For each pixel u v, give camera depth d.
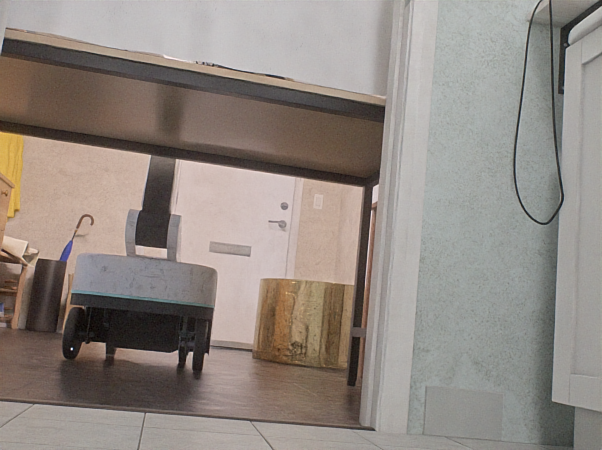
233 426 1.207
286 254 4.997
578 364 1.201
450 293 1.412
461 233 1.435
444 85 1.476
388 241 1.419
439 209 1.433
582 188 1.259
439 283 1.410
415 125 1.436
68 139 2.372
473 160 1.465
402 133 1.437
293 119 1.979
